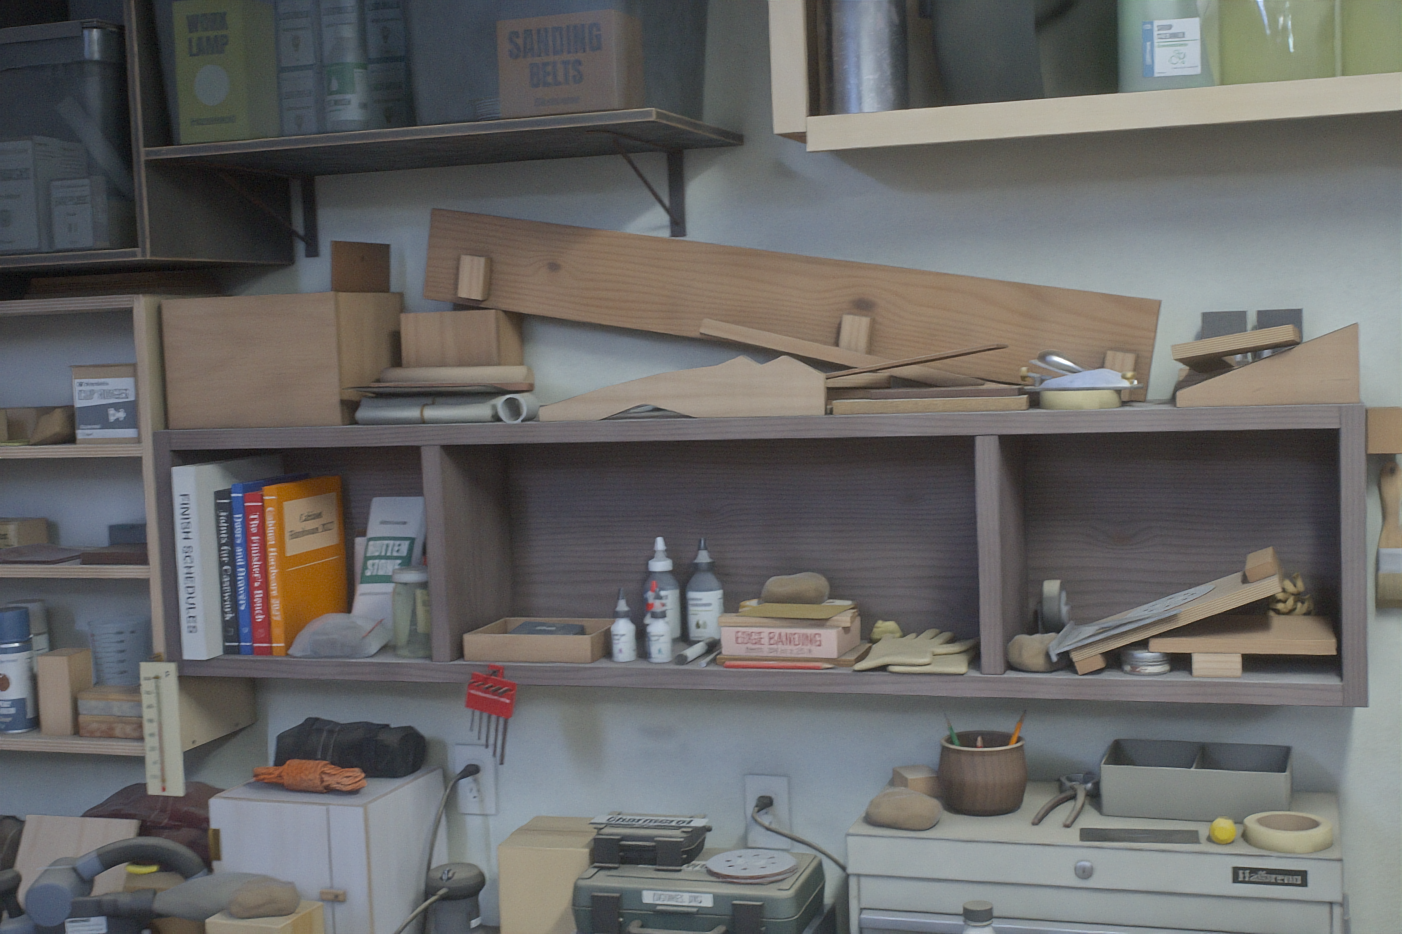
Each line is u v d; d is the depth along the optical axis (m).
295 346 2.731
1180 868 2.279
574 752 2.894
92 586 3.147
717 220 2.746
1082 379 2.387
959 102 2.386
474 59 2.848
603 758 2.879
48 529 3.166
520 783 2.928
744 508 2.764
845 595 2.726
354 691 3.009
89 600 3.151
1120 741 2.578
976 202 2.622
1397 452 2.394
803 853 2.657
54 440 2.885
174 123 2.662
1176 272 2.543
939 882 2.384
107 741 2.879
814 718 2.764
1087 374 2.384
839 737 2.754
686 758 2.835
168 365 2.803
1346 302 2.477
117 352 3.091
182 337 2.791
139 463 3.096
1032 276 2.606
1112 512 2.593
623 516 2.827
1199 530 2.557
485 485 2.796
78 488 3.139
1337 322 2.483
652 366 2.798
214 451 2.904
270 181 2.909
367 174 2.923
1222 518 2.546
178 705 2.819
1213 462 2.543
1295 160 2.482
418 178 2.895
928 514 2.676
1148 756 2.566
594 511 2.842
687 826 2.619
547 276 2.746
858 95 2.386
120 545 2.952
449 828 2.975
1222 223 2.519
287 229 2.896
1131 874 2.299
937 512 2.672
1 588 3.207
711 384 2.518
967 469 2.653
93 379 2.852
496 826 2.948
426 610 2.832
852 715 2.745
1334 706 2.287
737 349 2.753
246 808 2.757
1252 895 2.254
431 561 2.668
